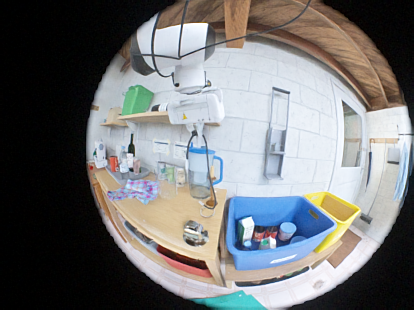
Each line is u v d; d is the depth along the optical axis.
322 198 0.646
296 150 0.627
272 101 0.538
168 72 0.475
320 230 0.316
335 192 0.731
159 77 0.463
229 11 0.161
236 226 0.535
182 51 0.083
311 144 0.643
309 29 0.310
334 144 0.680
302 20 0.234
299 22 0.271
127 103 0.264
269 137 0.558
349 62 0.417
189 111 0.223
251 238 0.498
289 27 0.374
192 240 0.162
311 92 0.628
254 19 0.348
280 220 0.576
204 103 0.209
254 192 0.604
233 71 0.549
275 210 0.575
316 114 0.638
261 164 0.601
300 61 0.607
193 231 0.168
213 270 0.159
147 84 0.444
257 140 0.591
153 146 0.501
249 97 0.572
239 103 0.567
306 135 0.634
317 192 0.644
